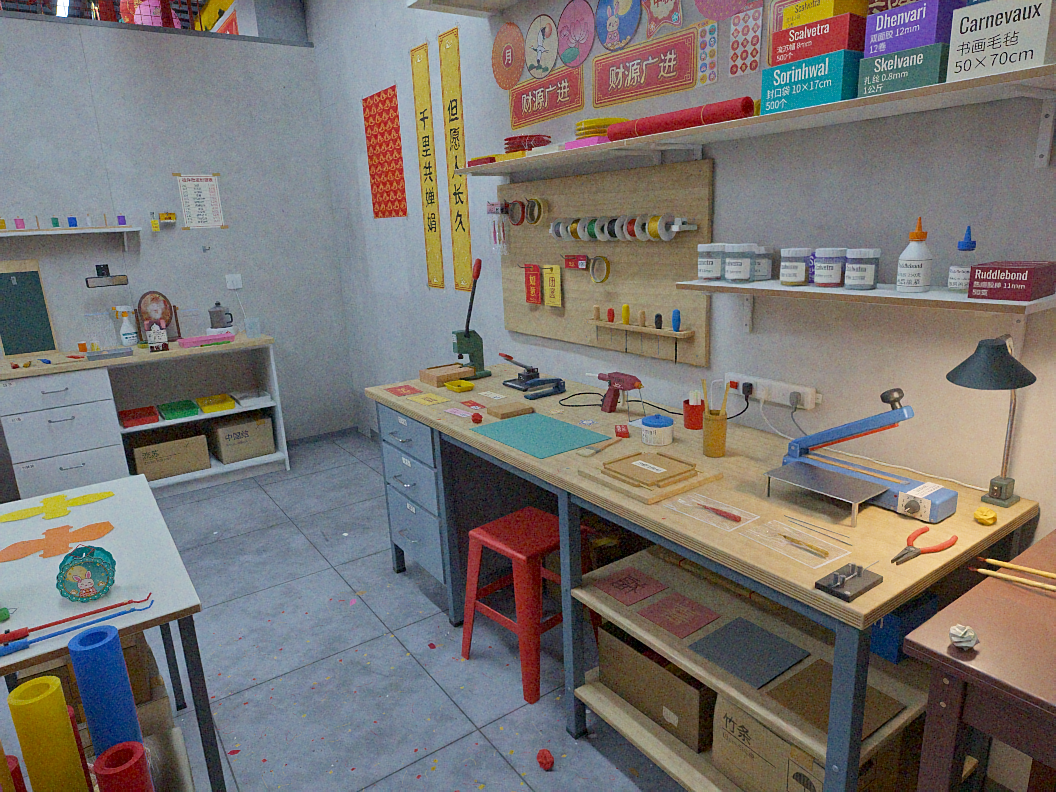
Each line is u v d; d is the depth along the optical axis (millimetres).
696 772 1535
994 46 1152
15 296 3530
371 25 3466
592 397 2340
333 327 4540
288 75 4098
